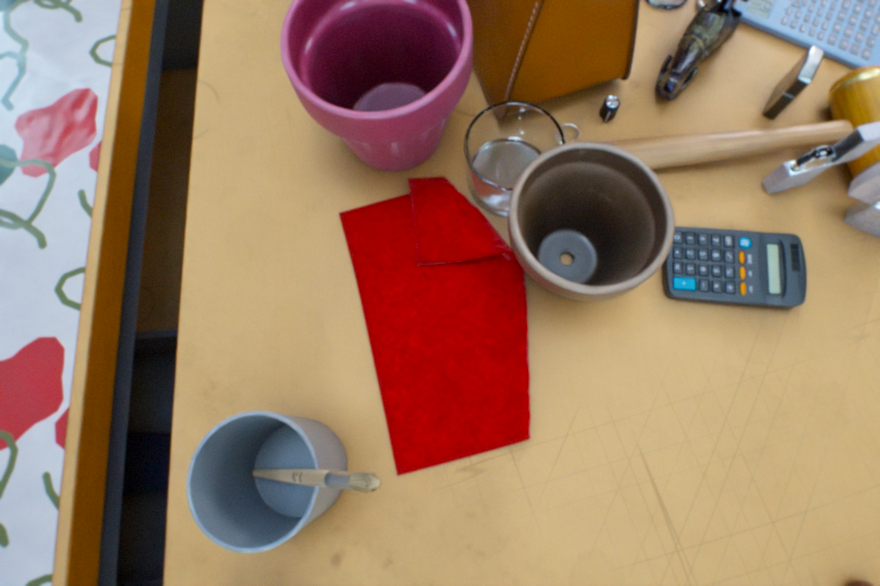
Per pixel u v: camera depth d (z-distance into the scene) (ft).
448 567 1.267
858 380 1.344
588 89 1.600
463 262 1.457
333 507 1.313
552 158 1.203
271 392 1.395
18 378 1.427
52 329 1.461
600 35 1.351
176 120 3.385
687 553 1.254
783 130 1.434
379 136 1.202
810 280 1.418
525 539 1.277
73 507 1.339
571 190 1.322
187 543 1.303
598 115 1.575
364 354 1.412
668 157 1.448
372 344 1.412
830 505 1.268
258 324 1.445
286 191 1.548
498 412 1.347
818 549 1.244
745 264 1.387
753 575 1.235
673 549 1.258
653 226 1.197
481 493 1.309
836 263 1.428
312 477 0.960
